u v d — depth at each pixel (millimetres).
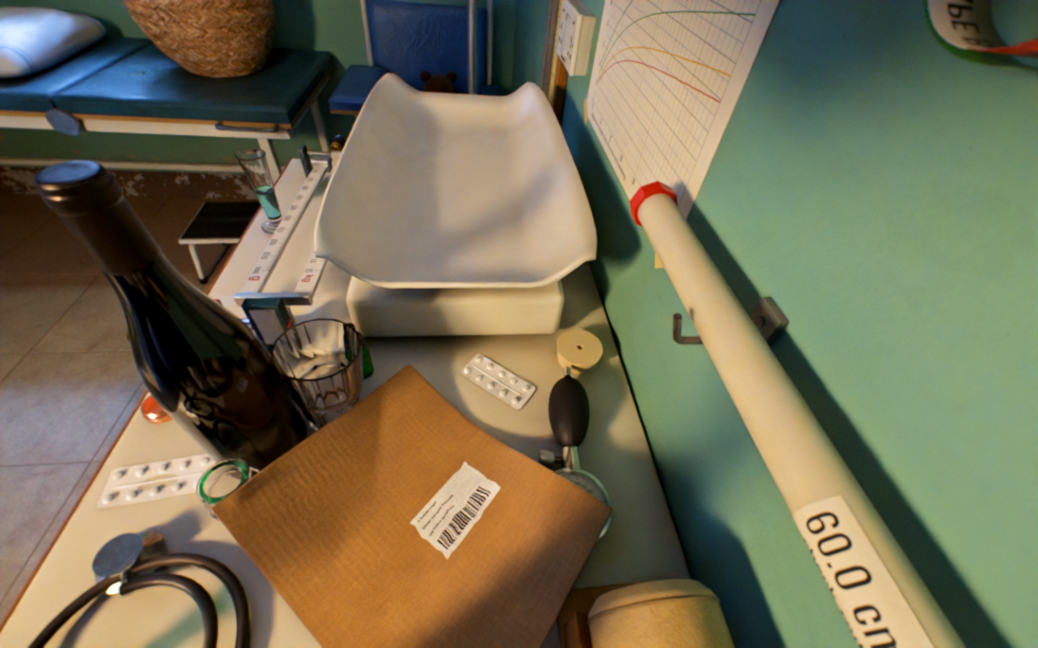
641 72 487
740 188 315
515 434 465
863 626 161
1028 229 153
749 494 309
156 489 389
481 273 472
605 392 515
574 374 530
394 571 360
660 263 443
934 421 185
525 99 767
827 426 241
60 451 1185
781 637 278
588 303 625
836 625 236
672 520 415
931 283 186
